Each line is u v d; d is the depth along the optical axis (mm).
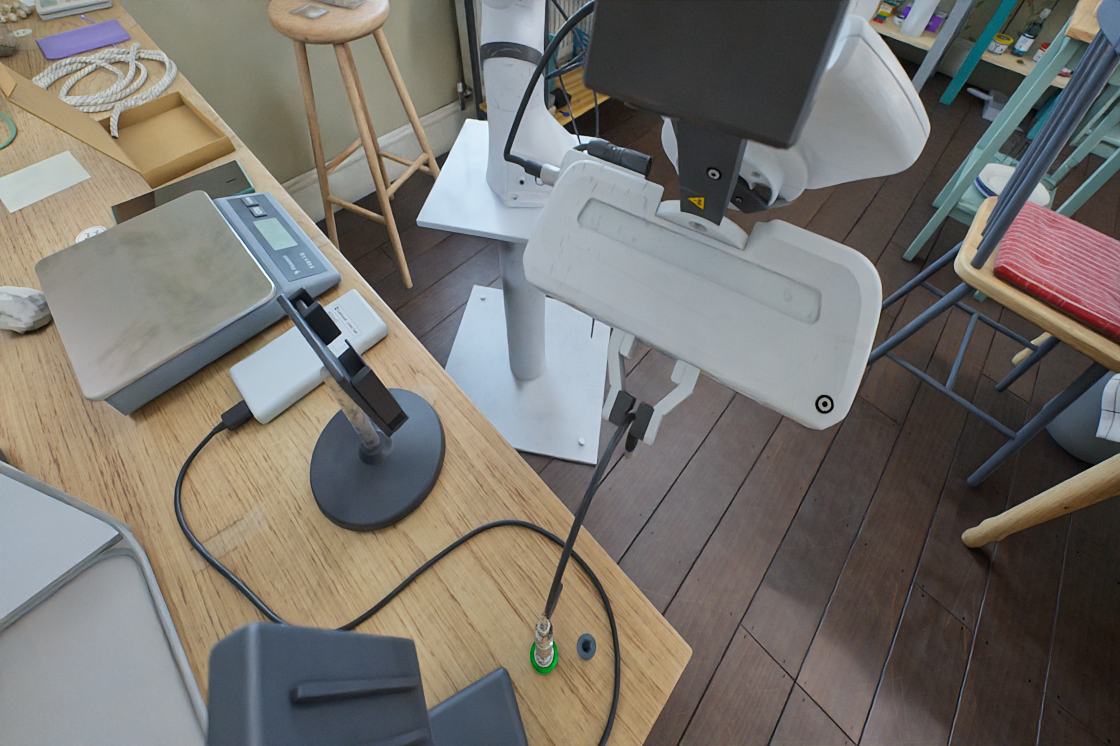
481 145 940
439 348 1378
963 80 2337
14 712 267
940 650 993
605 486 1163
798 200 1888
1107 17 748
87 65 687
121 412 366
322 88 1468
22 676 276
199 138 597
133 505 337
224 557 320
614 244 245
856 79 158
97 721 266
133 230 440
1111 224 1902
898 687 951
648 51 117
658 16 113
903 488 1199
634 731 277
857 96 162
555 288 257
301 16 1054
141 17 1083
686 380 235
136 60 709
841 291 203
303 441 371
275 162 1472
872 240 1766
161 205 462
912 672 967
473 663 293
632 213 243
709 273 229
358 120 1182
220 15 1190
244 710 84
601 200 249
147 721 268
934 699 942
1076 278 946
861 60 155
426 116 1807
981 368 1438
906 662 977
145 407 381
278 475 355
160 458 358
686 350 229
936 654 988
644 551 1078
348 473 344
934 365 1435
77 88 655
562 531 342
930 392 1376
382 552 327
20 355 403
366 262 1565
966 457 1260
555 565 328
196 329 378
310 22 1036
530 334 1163
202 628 296
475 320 1429
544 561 329
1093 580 1091
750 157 213
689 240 234
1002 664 983
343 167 1639
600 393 1302
